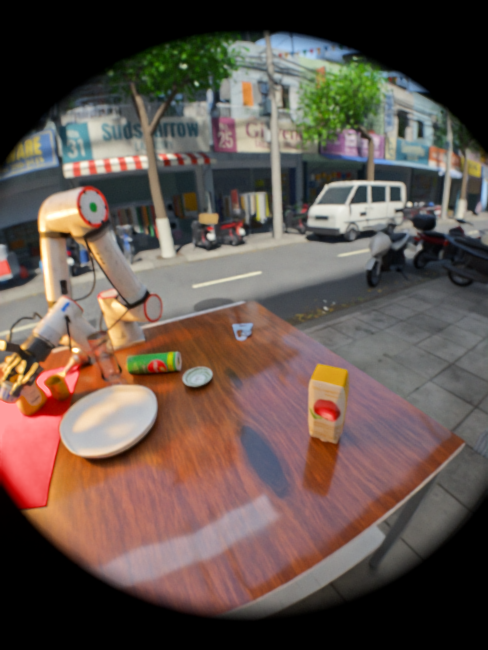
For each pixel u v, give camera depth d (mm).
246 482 525
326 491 491
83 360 958
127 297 927
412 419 628
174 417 708
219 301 4268
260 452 590
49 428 678
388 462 531
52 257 752
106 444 622
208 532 437
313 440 607
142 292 951
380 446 571
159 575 367
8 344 571
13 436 644
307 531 426
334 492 487
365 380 785
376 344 2533
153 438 645
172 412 726
